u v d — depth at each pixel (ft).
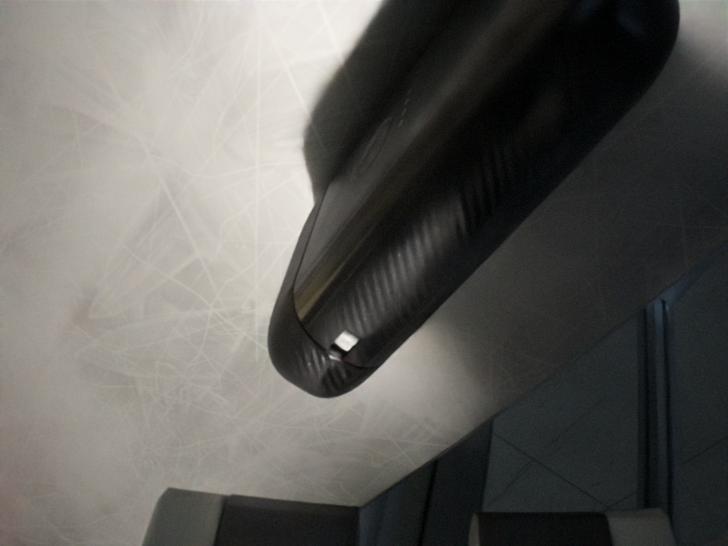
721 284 4.094
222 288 0.605
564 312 0.551
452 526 2.826
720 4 0.391
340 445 0.697
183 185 0.550
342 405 0.662
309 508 0.191
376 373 0.629
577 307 0.545
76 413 0.763
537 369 0.590
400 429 0.666
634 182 0.474
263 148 0.517
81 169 0.560
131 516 0.874
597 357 4.615
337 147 0.505
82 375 0.719
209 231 0.572
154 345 0.666
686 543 5.637
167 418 0.730
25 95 0.528
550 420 5.038
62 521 0.932
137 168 0.549
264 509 0.188
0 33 0.498
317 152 0.511
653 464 3.060
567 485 5.431
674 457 3.097
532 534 0.182
